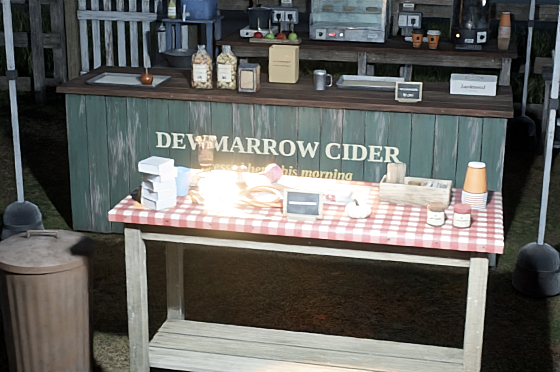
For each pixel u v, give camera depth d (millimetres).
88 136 5600
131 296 3624
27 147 7630
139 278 3595
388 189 3610
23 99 9308
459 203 3624
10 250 3864
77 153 5646
